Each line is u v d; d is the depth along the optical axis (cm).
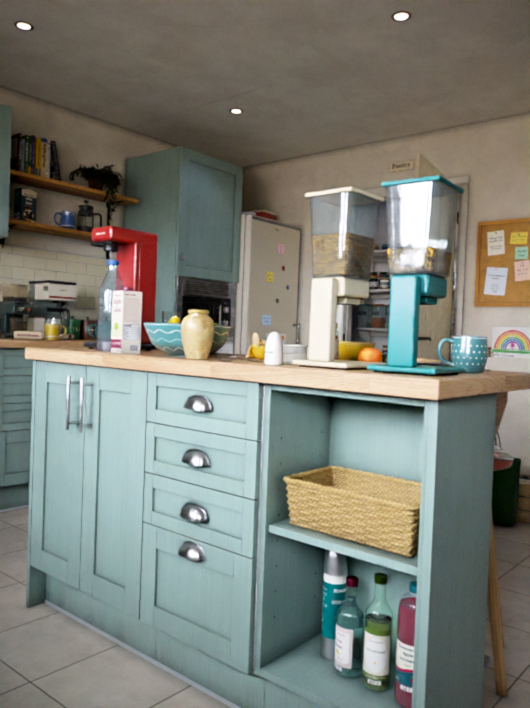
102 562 194.2
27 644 195.3
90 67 343.0
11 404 328.3
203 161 424.7
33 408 219.3
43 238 401.2
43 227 379.2
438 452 124.2
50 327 353.6
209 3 271.8
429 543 124.0
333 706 140.6
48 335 353.6
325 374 137.3
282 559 159.6
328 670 154.8
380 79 344.1
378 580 147.0
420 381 122.8
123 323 192.2
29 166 372.6
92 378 197.0
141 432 181.3
